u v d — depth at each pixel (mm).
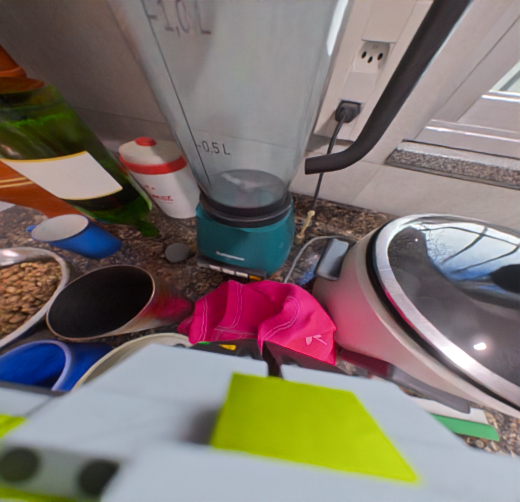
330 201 357
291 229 251
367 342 150
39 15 232
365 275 140
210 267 259
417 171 259
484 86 194
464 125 223
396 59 168
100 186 200
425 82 179
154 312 138
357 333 157
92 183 193
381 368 146
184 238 353
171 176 286
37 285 214
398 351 120
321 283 231
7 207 402
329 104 215
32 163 157
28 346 159
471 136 230
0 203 391
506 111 205
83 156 173
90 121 375
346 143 255
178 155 280
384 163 267
